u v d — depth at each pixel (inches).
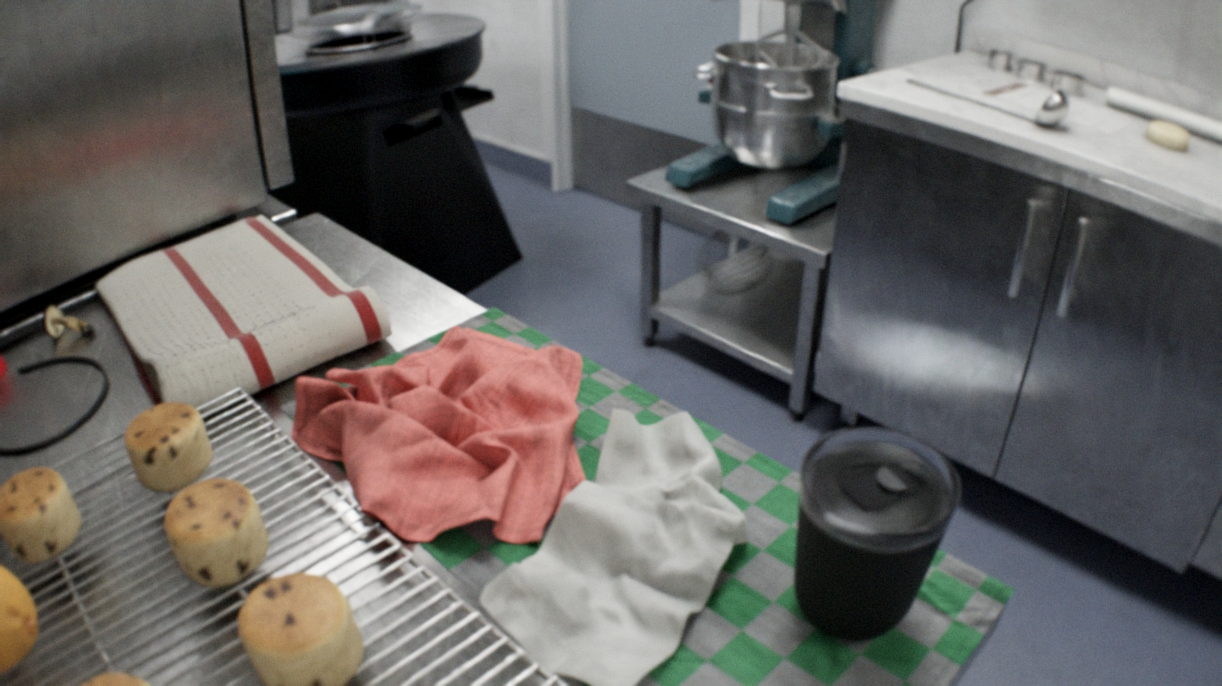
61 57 28.16
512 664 17.98
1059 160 51.82
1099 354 56.09
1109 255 52.77
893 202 64.52
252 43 35.10
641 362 93.76
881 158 63.67
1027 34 73.98
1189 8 60.34
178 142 34.17
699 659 18.11
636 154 124.89
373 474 21.15
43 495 18.31
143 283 31.98
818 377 77.46
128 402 26.17
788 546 21.14
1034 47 73.08
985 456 67.07
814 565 17.24
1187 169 50.01
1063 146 51.56
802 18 82.01
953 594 19.46
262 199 38.75
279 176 39.14
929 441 70.88
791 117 75.21
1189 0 59.99
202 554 17.66
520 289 108.19
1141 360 53.61
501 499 20.93
